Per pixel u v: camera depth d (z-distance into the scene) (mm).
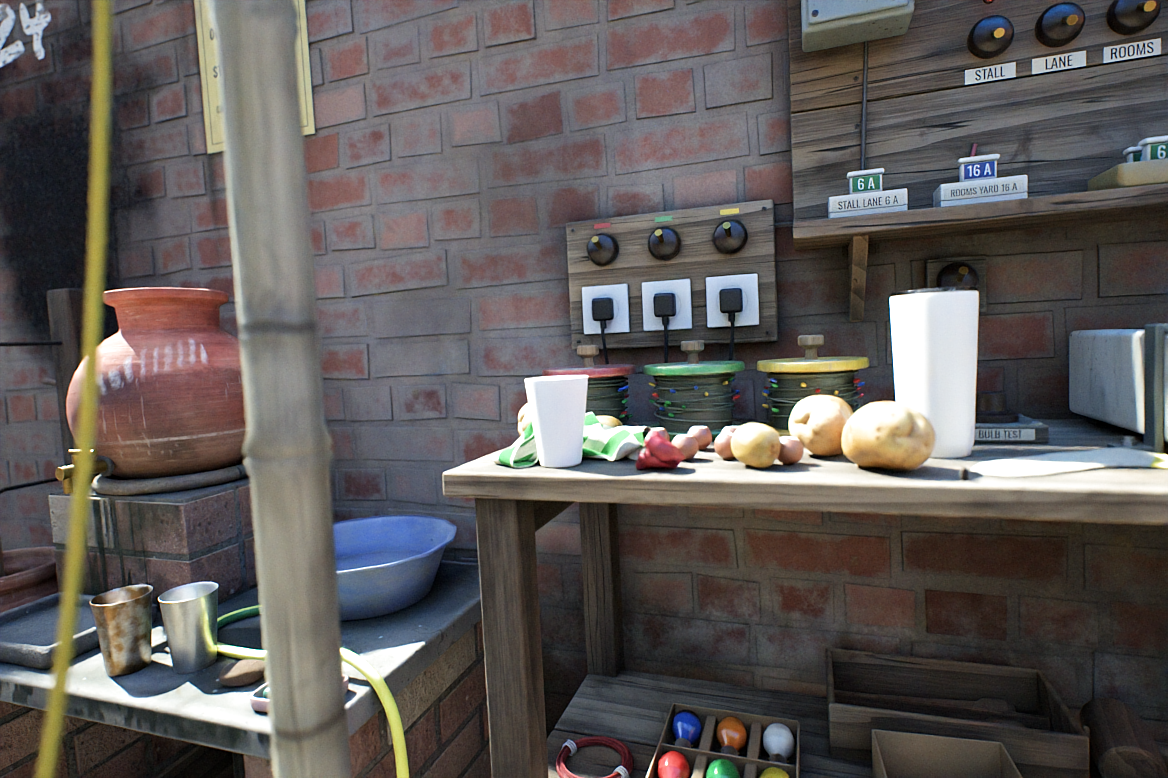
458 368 1275
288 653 472
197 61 1433
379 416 1346
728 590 1131
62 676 339
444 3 1224
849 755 877
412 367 1310
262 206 452
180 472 1137
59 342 1420
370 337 1342
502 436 1255
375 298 1330
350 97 1308
